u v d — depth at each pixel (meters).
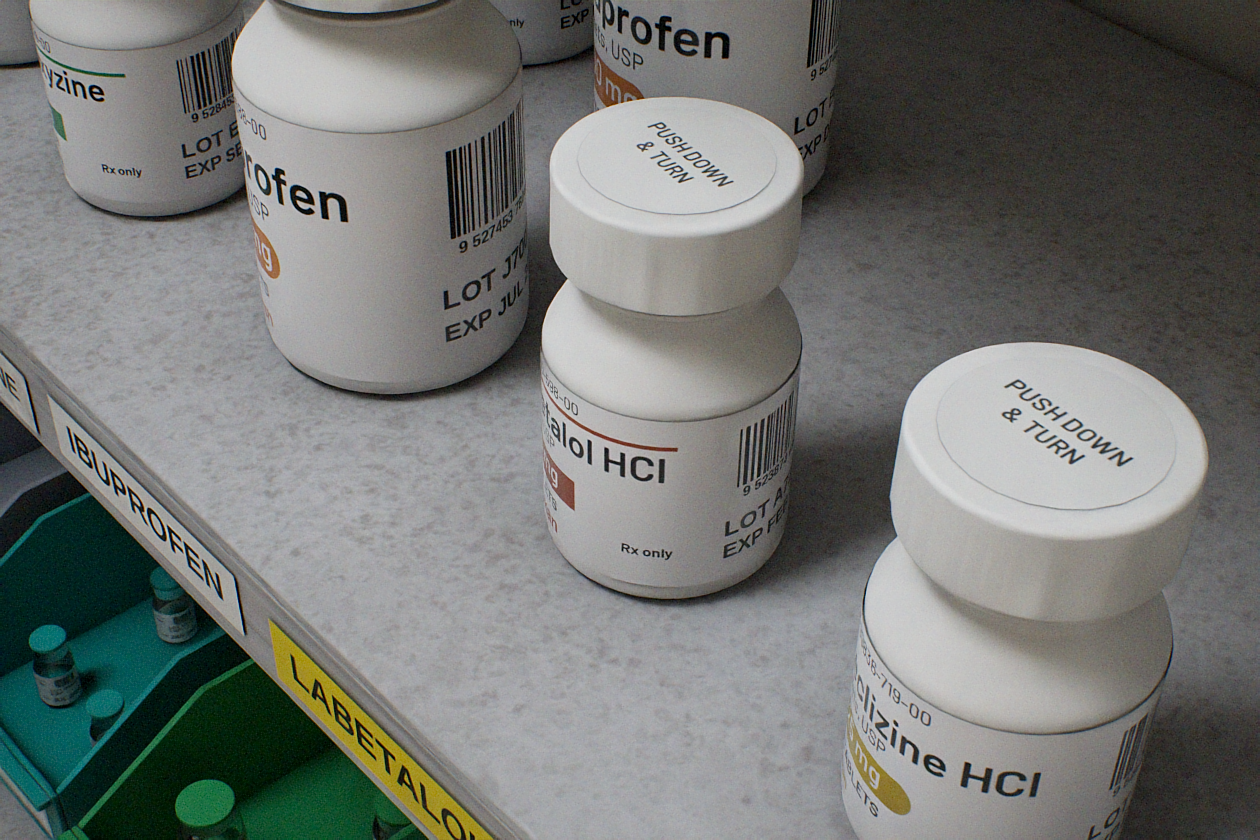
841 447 0.394
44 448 0.925
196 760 0.735
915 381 0.411
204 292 0.431
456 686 0.343
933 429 0.270
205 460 0.388
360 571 0.365
